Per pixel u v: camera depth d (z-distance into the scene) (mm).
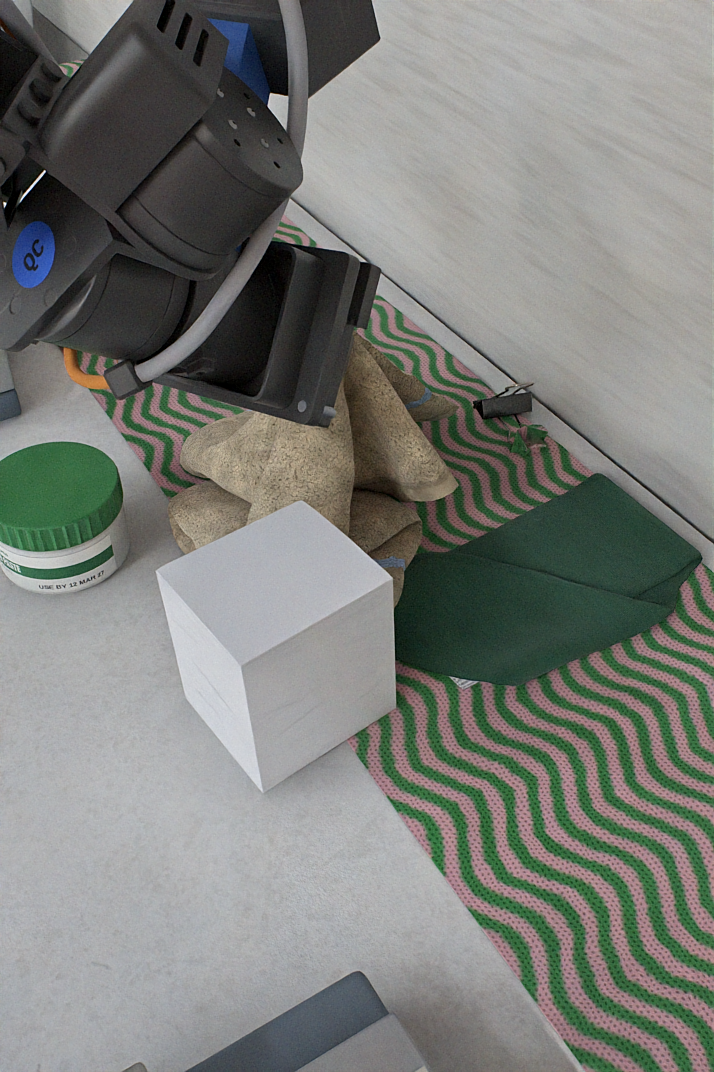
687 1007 413
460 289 736
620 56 538
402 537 582
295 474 526
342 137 801
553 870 455
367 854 462
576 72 568
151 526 611
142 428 675
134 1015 414
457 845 463
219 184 356
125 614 563
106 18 1136
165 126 344
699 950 429
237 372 454
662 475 623
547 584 565
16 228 395
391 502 586
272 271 456
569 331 650
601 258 602
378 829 470
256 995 419
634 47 528
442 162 702
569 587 563
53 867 459
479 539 597
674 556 580
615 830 468
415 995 418
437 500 624
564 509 611
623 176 565
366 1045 364
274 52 407
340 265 440
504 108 629
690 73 504
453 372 716
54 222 383
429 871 456
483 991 419
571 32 561
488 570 575
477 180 676
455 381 709
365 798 481
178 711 517
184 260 378
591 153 580
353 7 415
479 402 678
